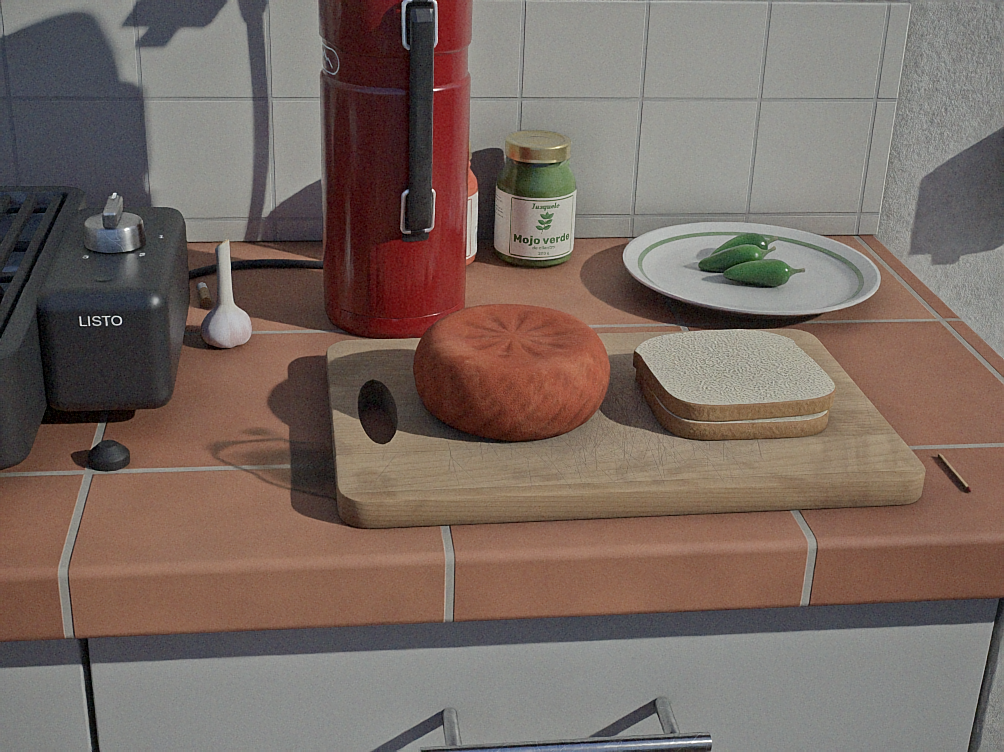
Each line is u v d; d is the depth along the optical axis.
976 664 0.893
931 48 1.216
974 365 1.021
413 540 0.785
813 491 0.823
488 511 0.799
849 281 1.135
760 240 1.172
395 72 0.948
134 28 1.117
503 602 0.788
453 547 0.780
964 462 0.888
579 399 0.846
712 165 1.222
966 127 1.250
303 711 0.845
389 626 0.828
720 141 1.214
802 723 0.895
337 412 0.882
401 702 0.851
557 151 1.133
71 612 0.758
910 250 1.292
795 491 0.822
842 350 1.038
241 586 0.764
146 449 0.869
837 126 1.221
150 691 0.826
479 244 1.214
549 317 0.902
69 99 1.133
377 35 0.936
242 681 0.831
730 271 1.123
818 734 0.901
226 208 1.186
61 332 0.853
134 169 1.163
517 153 1.135
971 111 1.244
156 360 0.869
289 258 1.169
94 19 1.110
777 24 1.178
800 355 0.925
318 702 0.844
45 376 0.867
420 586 0.778
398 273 1.004
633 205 1.228
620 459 0.839
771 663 0.873
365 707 0.849
